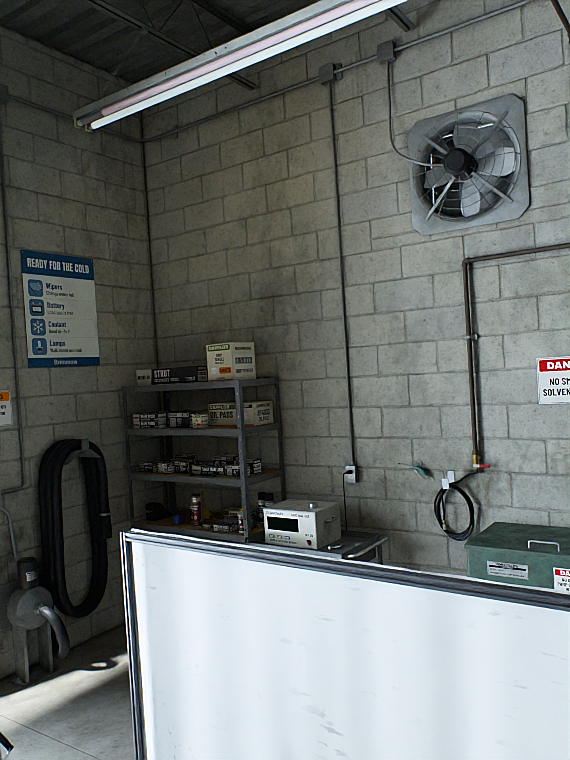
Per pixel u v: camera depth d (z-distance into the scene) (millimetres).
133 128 5245
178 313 5193
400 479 4151
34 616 4083
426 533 4071
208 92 4902
